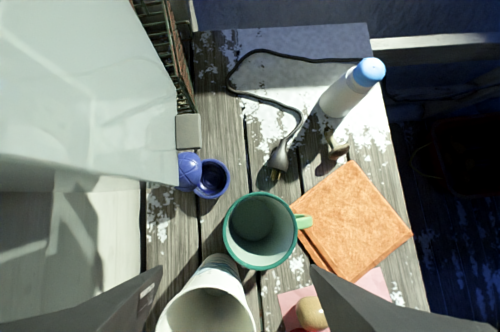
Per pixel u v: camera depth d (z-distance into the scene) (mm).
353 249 334
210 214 347
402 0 764
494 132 1151
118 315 72
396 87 1063
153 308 320
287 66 397
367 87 292
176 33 297
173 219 344
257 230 339
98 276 243
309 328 281
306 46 406
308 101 385
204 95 383
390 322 64
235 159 364
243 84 389
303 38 409
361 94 304
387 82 1027
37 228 171
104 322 65
